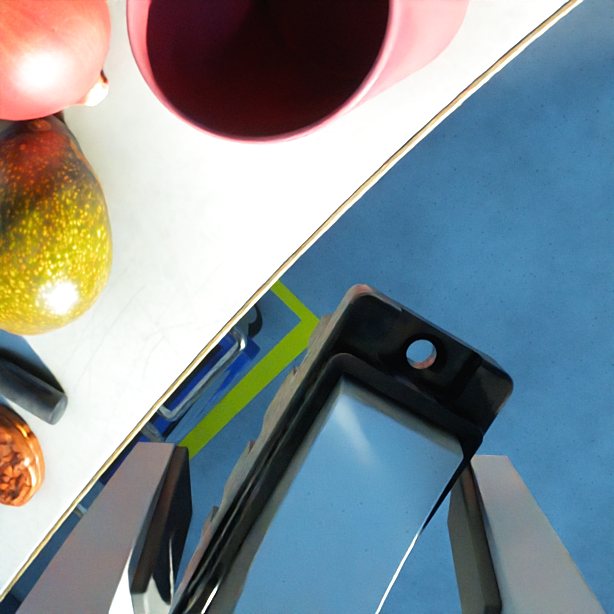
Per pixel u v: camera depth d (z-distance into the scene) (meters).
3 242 0.276
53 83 0.256
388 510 0.101
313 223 0.326
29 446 0.430
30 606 0.077
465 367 0.105
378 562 0.101
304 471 0.096
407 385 0.100
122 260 0.356
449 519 0.123
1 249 0.276
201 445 1.628
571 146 1.136
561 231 1.217
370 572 0.101
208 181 0.324
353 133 0.300
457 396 0.105
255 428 1.572
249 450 0.124
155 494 0.102
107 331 0.381
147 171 0.326
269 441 0.102
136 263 0.355
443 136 1.170
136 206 0.338
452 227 1.253
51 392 0.398
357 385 0.099
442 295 1.326
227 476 1.661
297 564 0.098
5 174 0.276
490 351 1.366
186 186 0.327
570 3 0.254
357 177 0.311
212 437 1.609
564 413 1.402
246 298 0.354
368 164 0.307
